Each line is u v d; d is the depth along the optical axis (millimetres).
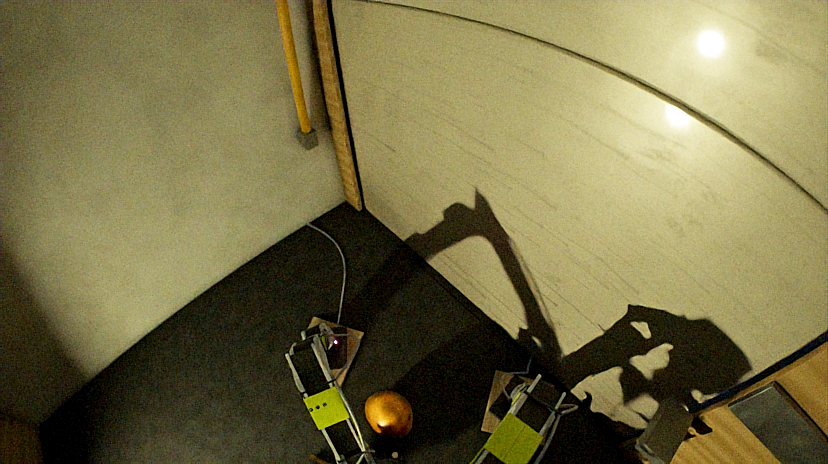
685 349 549
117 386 964
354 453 657
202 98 767
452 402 977
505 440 479
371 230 1361
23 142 446
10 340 625
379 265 1261
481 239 907
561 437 906
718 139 323
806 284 299
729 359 469
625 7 303
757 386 414
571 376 931
